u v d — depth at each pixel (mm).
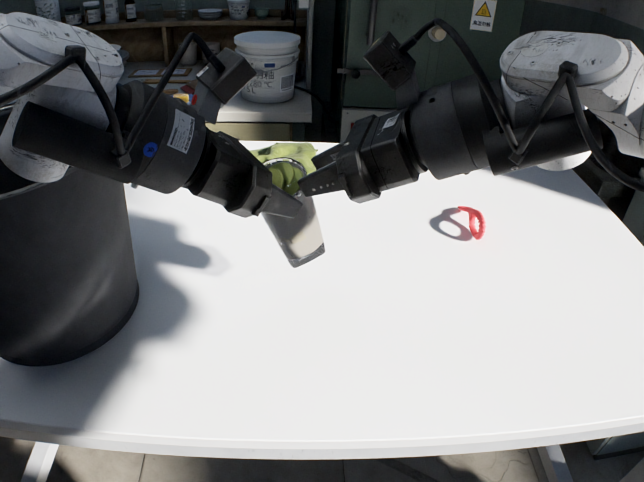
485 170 1088
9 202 405
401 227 863
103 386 537
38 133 284
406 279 740
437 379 579
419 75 1416
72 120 306
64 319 521
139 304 660
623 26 1619
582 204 984
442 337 640
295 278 729
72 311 523
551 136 342
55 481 1156
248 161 443
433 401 551
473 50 1370
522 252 818
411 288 723
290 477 1251
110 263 552
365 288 718
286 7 1712
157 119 364
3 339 510
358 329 646
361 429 515
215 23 1667
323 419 524
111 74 319
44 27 283
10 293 462
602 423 525
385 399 551
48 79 259
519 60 348
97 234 512
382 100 1462
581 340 641
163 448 525
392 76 391
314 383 566
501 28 1328
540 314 685
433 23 374
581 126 283
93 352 579
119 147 311
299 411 532
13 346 518
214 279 716
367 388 564
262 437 500
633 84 290
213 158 413
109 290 565
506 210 938
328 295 700
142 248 770
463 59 1387
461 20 1313
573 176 1102
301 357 599
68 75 287
